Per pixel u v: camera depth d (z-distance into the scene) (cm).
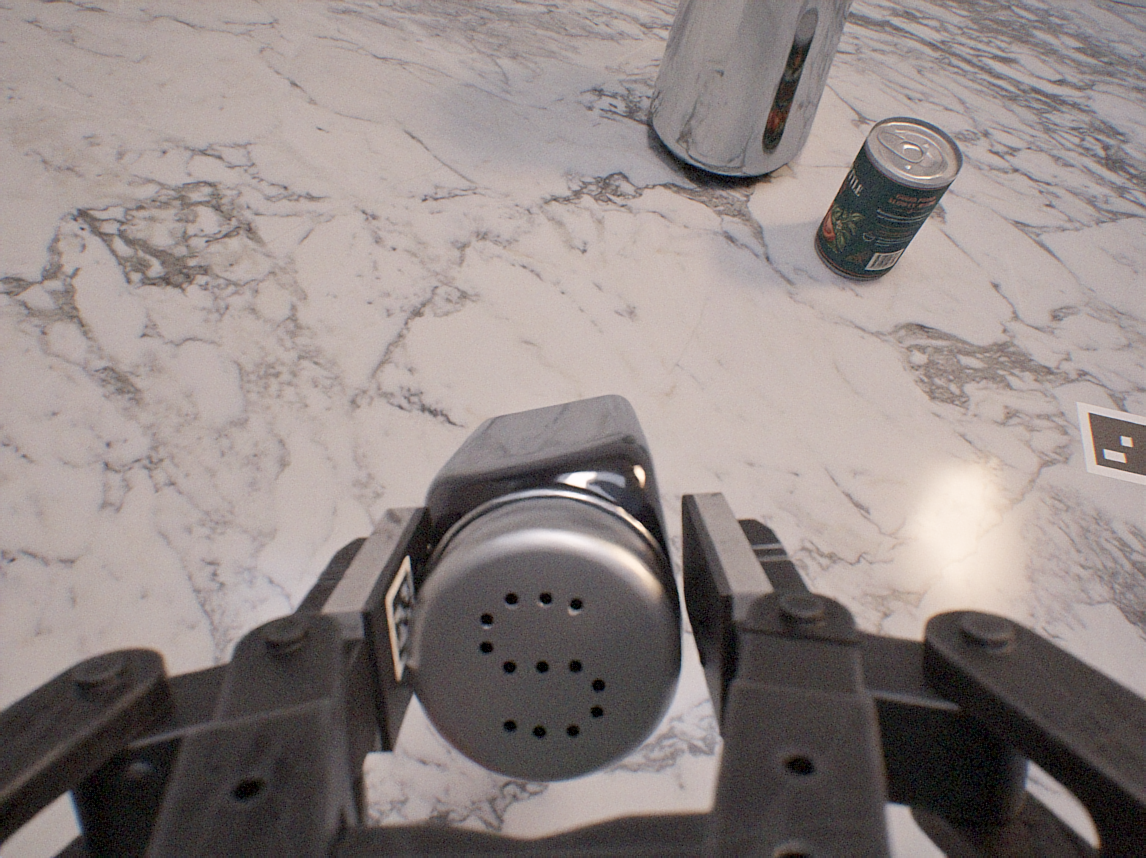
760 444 48.6
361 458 45.7
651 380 50.4
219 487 43.9
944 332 54.8
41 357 47.2
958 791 7.7
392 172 58.0
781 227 58.7
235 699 7.4
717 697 9.8
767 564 10.6
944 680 7.6
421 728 38.4
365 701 9.2
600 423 15.3
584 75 66.0
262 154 57.7
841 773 5.4
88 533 41.9
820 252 56.9
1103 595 45.4
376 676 9.4
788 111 54.3
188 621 40.0
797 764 5.6
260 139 58.5
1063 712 6.6
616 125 63.0
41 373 46.6
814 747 5.6
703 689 40.6
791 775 5.4
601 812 37.2
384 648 9.6
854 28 73.3
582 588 9.9
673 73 55.5
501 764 10.4
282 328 49.9
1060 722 6.5
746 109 53.6
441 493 13.1
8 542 41.2
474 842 5.8
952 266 58.2
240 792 5.6
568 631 10.0
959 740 7.5
